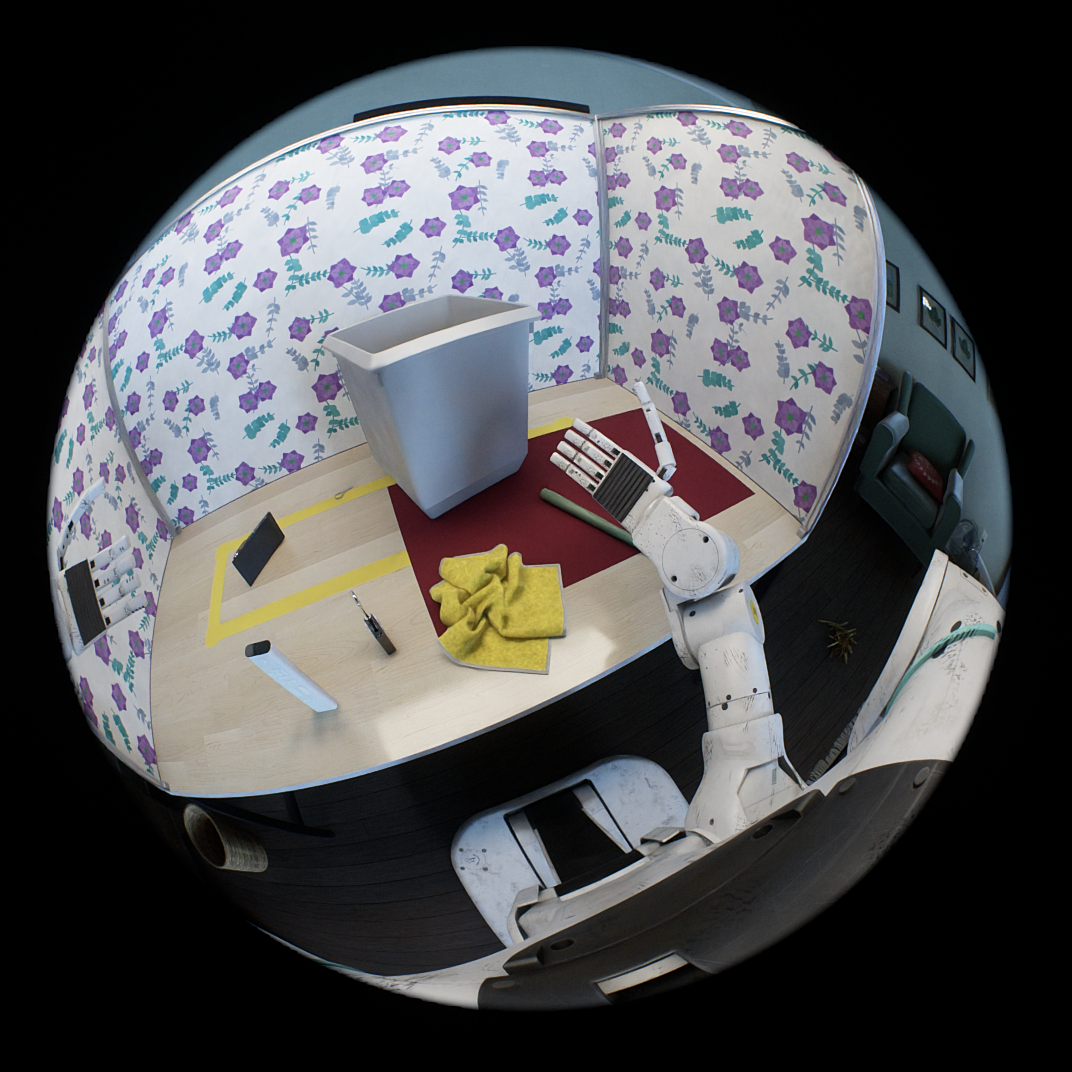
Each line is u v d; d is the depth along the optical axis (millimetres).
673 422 929
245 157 369
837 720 945
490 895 492
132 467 542
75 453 225
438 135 456
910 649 110
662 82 577
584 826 511
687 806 612
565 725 1124
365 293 689
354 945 424
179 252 310
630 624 542
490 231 707
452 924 609
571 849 436
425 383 526
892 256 829
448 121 427
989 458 640
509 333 569
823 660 1139
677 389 870
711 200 473
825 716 974
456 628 506
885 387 1400
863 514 1677
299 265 562
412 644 536
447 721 453
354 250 605
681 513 392
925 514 1113
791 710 1032
